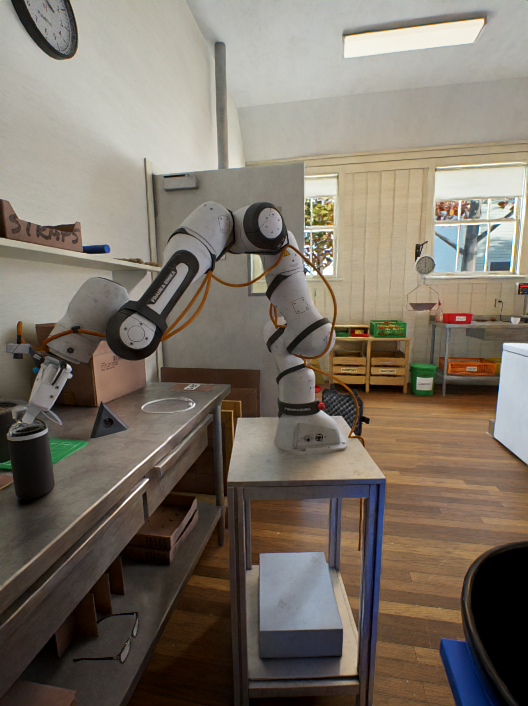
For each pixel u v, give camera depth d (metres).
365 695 0.958
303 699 1.029
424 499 2.065
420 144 4.378
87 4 1.631
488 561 0.683
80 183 1.623
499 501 2.029
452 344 4.751
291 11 2.860
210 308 2.340
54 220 1.473
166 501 1.578
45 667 0.920
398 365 4.544
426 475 2.346
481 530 1.777
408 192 4.535
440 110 4.072
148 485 0.858
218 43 3.197
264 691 0.943
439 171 4.445
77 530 0.616
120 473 0.783
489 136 4.209
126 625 1.044
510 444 2.637
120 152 1.930
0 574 0.491
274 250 0.875
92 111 1.691
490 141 4.249
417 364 4.347
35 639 0.561
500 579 0.710
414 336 4.817
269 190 2.147
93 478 0.762
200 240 0.752
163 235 2.317
